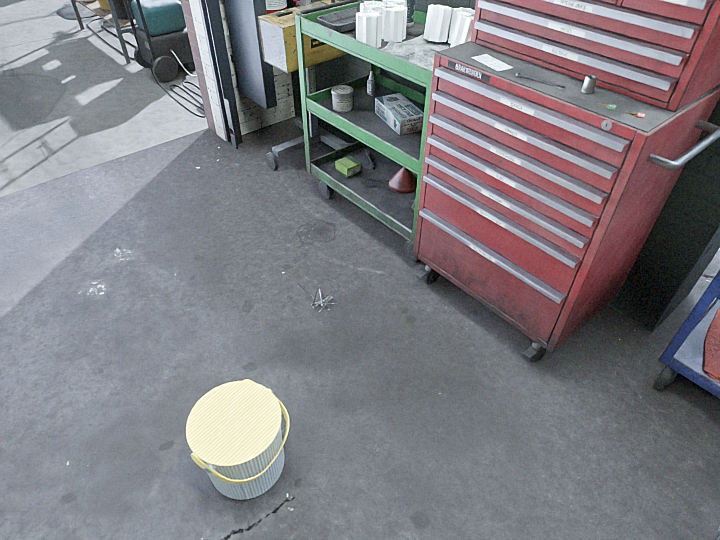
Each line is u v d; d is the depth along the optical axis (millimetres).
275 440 1398
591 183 1322
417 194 1952
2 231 2408
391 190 2405
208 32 2626
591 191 1310
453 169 1670
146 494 1497
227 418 1403
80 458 1578
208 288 2136
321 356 1878
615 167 1254
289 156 2944
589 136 1239
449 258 1918
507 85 1384
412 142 2061
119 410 1704
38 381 1786
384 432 1652
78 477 1533
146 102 3460
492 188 1589
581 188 1321
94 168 2830
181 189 2683
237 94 2960
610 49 1284
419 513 1464
